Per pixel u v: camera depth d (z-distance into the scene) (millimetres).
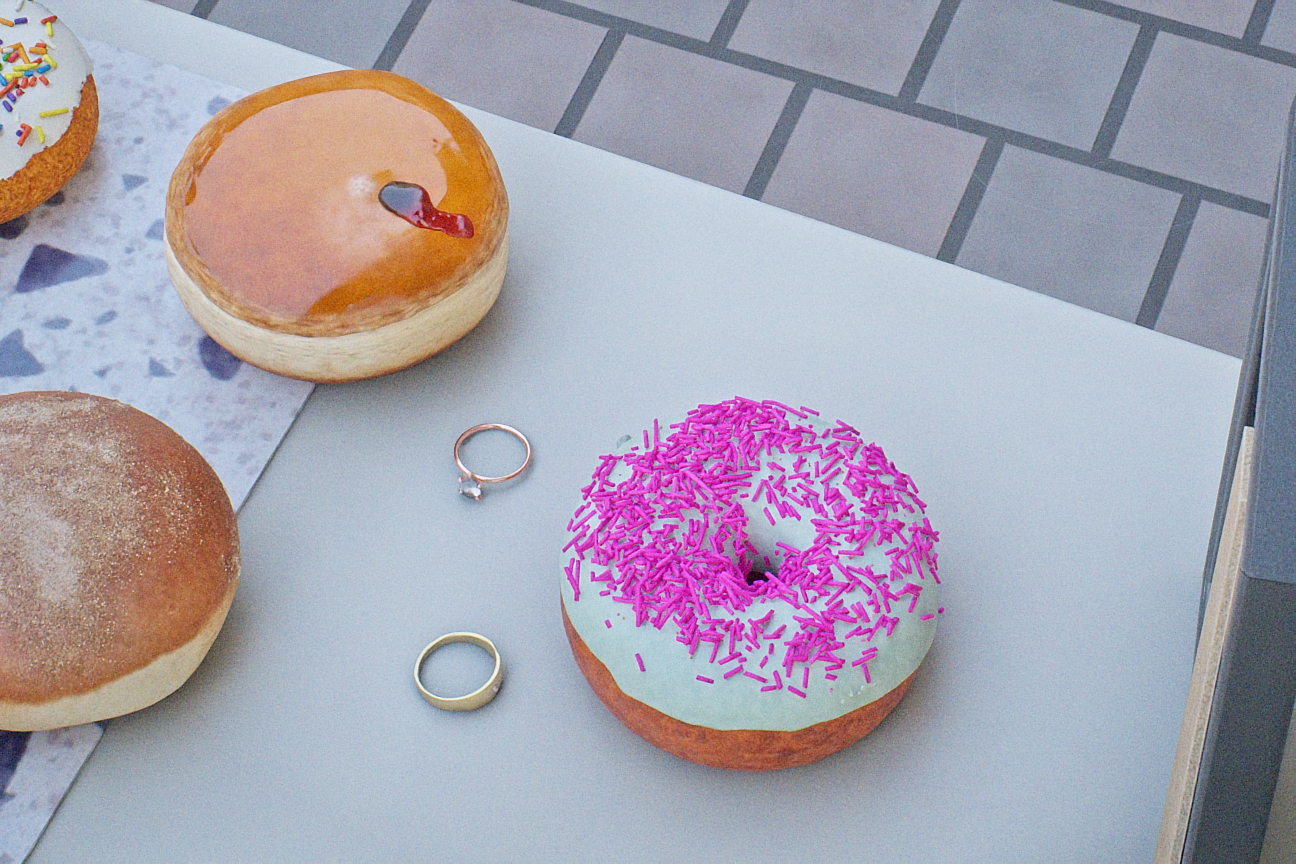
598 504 909
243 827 888
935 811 896
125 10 1067
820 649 879
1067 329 997
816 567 899
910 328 996
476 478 951
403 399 976
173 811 891
